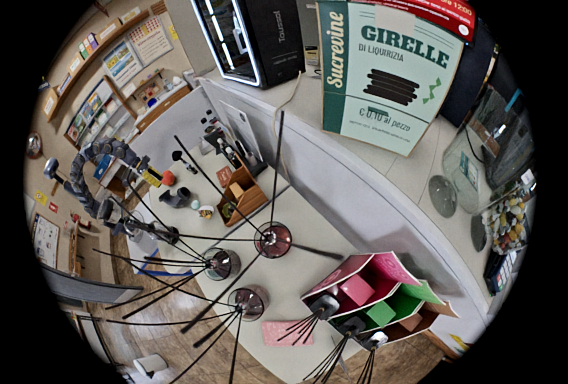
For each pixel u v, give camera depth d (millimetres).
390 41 83
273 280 361
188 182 622
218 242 464
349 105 197
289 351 214
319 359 178
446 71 59
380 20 67
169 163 1100
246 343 241
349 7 71
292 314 293
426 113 124
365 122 206
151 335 517
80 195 191
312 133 277
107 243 1169
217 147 701
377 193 215
